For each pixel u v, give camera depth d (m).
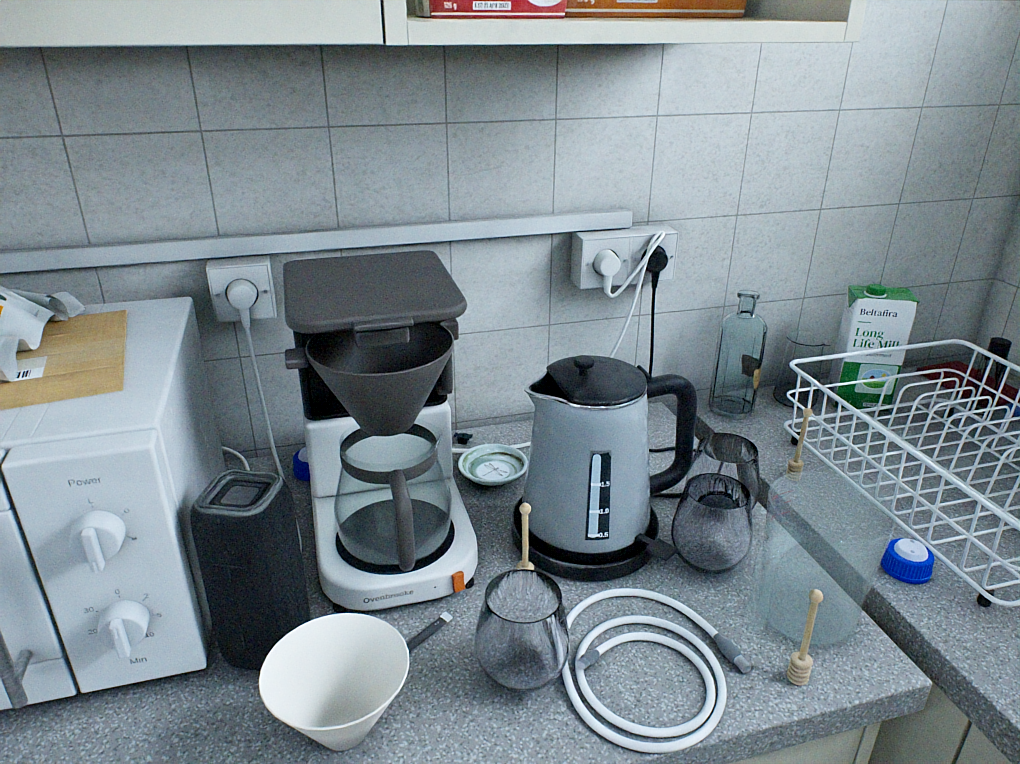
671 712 0.706
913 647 0.810
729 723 0.696
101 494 0.621
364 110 0.948
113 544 0.619
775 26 0.704
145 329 0.823
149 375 0.723
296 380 1.080
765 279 1.230
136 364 0.745
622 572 0.865
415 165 0.995
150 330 0.821
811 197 1.186
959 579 0.872
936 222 1.276
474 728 0.689
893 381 1.202
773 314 1.265
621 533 0.857
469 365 1.147
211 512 0.658
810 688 0.732
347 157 0.967
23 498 0.604
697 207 1.138
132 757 0.660
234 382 1.055
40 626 0.658
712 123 1.086
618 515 0.847
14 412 0.657
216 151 0.921
